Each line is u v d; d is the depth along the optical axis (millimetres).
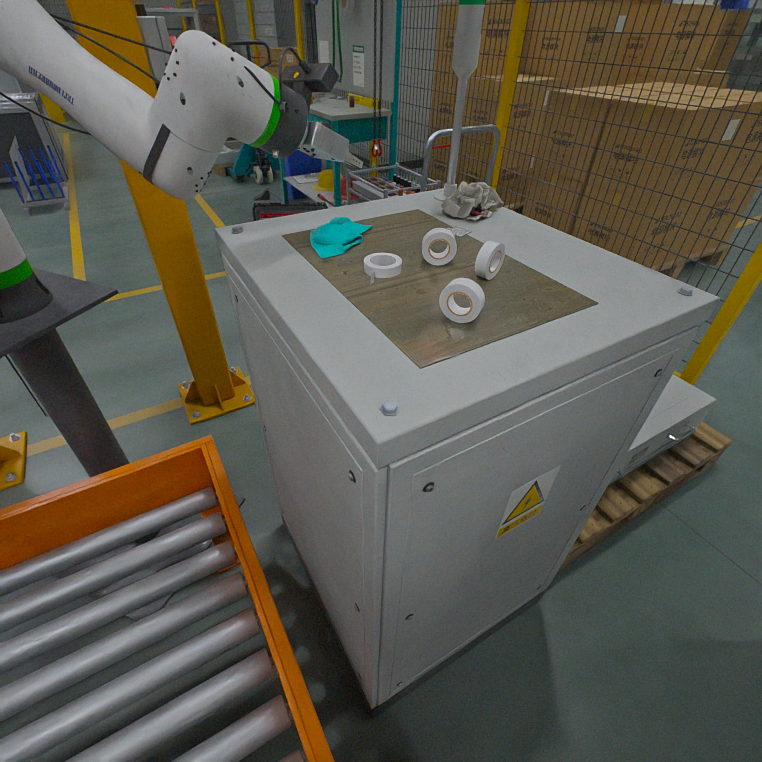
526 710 1109
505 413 521
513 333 564
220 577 1369
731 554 1441
